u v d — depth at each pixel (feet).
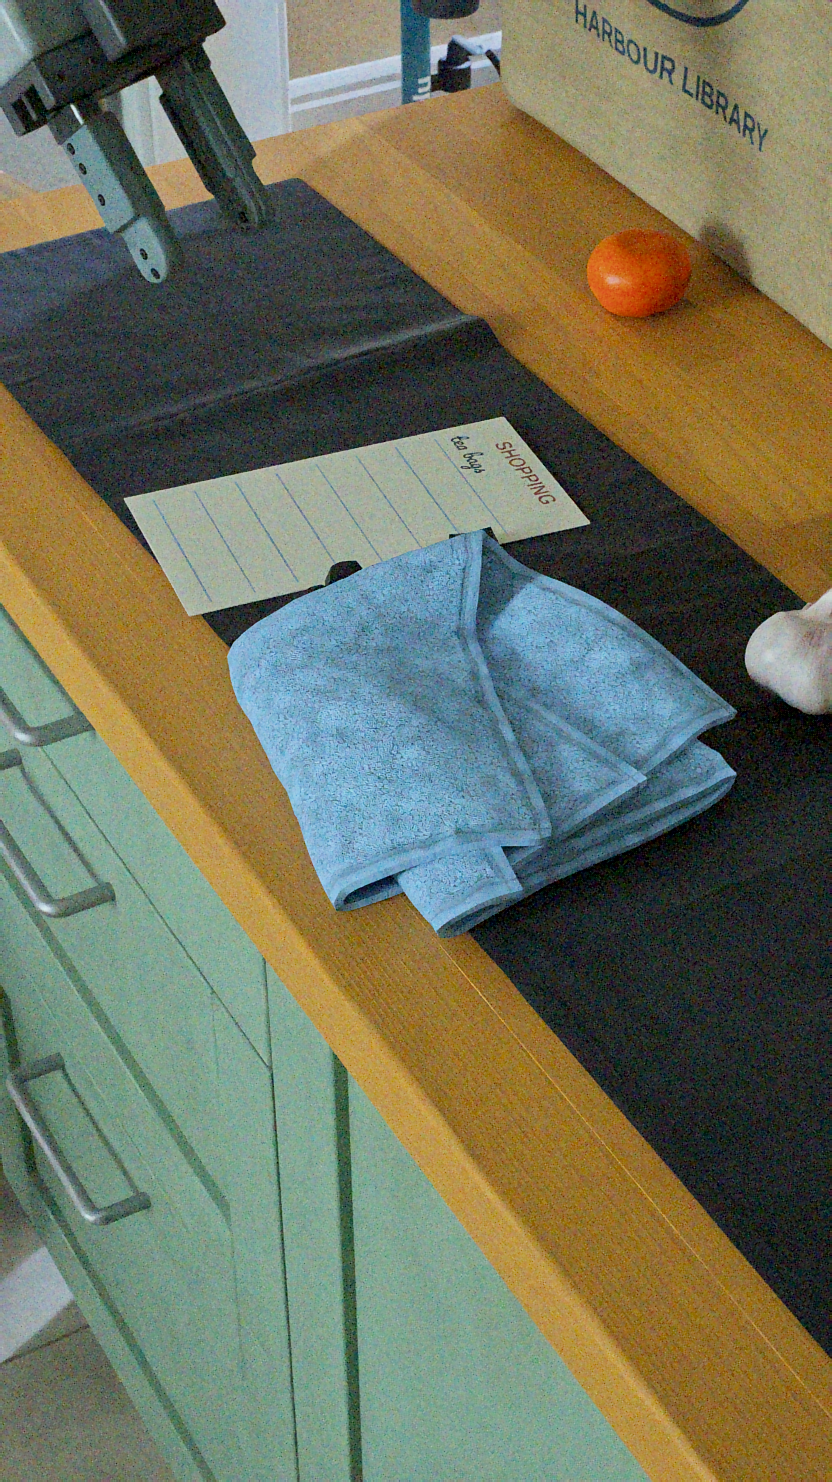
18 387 3.954
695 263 4.277
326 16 10.688
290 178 4.553
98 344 4.065
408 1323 3.526
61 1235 5.518
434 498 3.679
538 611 3.280
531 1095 2.736
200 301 4.178
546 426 3.849
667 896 2.983
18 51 3.399
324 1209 3.626
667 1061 2.768
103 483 3.727
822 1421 2.394
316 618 3.229
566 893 2.991
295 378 3.939
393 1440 3.782
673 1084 2.741
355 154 4.631
